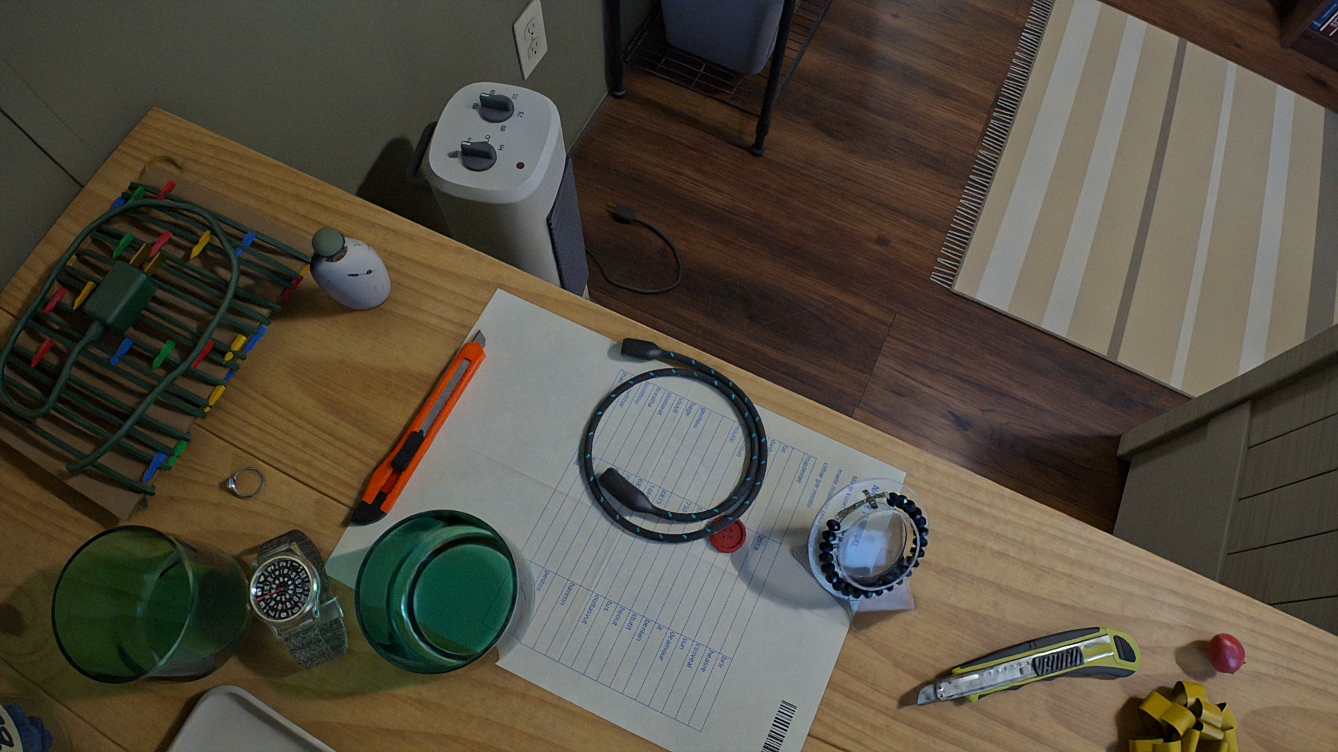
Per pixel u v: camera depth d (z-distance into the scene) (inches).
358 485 18.56
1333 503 30.43
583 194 56.61
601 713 17.05
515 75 44.85
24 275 19.92
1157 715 17.02
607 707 17.10
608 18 53.89
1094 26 66.40
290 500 18.30
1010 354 54.15
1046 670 17.53
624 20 56.84
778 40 47.89
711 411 19.81
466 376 19.43
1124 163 60.89
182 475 18.31
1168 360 54.59
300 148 30.31
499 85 32.09
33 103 18.66
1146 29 66.88
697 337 53.04
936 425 51.84
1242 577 34.30
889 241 56.88
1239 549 35.45
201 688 16.57
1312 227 60.17
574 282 41.62
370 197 36.52
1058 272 56.63
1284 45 67.84
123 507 17.13
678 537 18.31
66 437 17.61
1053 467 51.29
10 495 17.73
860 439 19.84
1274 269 58.28
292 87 28.33
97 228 19.60
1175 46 66.42
